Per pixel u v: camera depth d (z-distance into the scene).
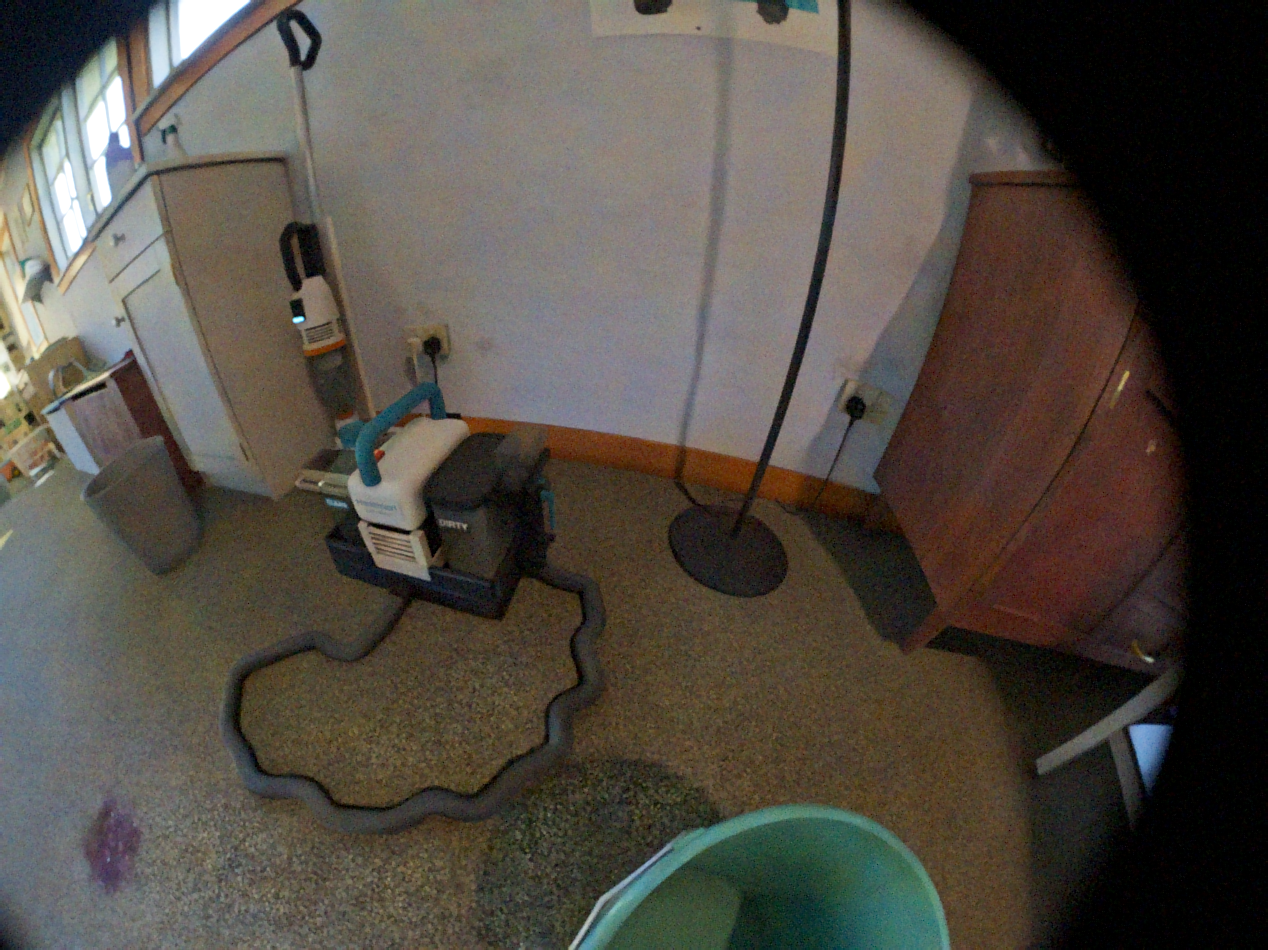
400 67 0.359
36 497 1.247
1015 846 0.203
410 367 0.892
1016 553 0.263
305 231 0.535
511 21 0.275
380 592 0.663
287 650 0.548
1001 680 0.411
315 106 0.420
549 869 0.358
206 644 0.574
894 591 0.605
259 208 0.531
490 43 0.315
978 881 0.202
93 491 0.559
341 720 0.492
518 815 0.406
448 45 0.321
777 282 0.513
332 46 0.307
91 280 0.846
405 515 0.501
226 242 0.503
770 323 0.571
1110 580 0.176
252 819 0.373
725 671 0.530
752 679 0.515
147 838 0.311
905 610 0.569
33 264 0.663
